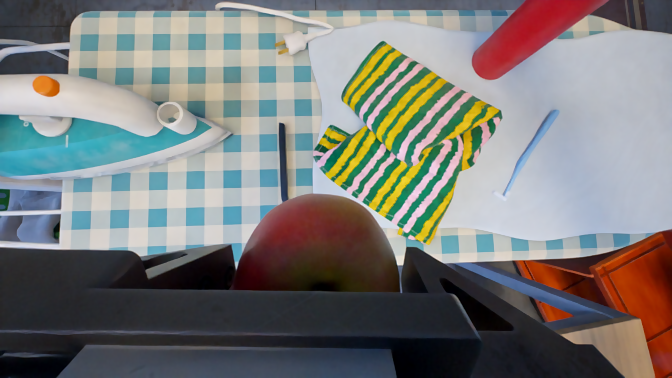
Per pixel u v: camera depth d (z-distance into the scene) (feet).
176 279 0.190
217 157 1.127
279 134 1.108
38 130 0.864
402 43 1.196
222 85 1.154
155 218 1.097
